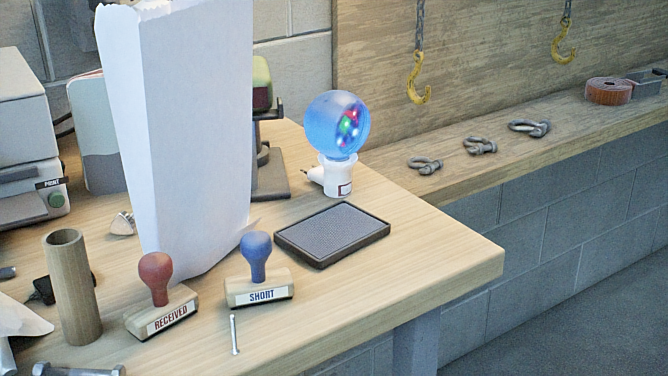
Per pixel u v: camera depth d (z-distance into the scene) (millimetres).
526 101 1664
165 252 640
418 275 708
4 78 774
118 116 590
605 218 2151
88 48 988
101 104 808
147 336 616
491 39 1509
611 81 1675
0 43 965
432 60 1430
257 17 1179
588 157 1960
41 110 750
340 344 649
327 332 633
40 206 746
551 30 1617
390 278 704
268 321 644
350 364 1691
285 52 1239
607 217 2156
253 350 609
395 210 825
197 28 596
